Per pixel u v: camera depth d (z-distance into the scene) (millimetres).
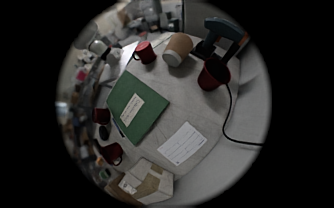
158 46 269
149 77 233
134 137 184
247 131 63
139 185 74
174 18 955
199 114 172
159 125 191
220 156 96
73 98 745
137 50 177
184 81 201
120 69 335
